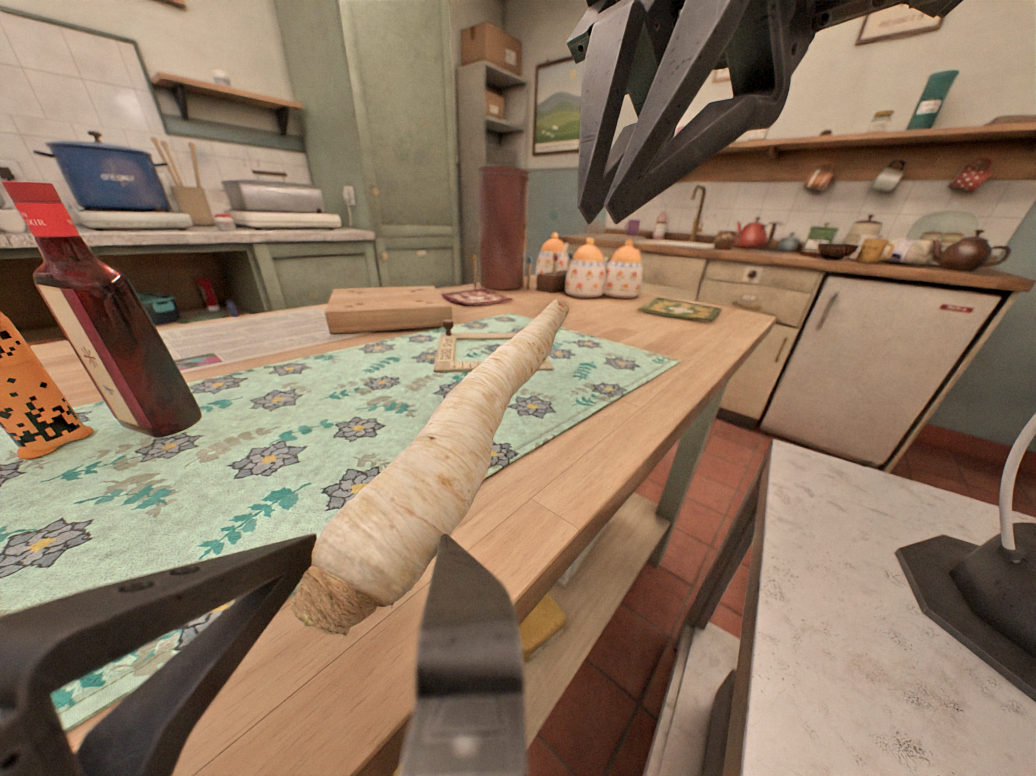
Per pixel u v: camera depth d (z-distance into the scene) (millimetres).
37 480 238
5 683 56
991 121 1379
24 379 243
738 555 719
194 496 232
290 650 157
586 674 889
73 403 331
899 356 1454
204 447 278
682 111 119
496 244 834
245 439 289
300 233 1576
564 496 251
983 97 1442
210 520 215
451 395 160
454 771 51
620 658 924
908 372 1454
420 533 126
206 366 416
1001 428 1730
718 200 2134
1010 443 1728
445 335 537
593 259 825
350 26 1464
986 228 1546
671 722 690
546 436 312
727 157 2028
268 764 124
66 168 1213
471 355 481
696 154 131
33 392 248
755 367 1806
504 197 785
